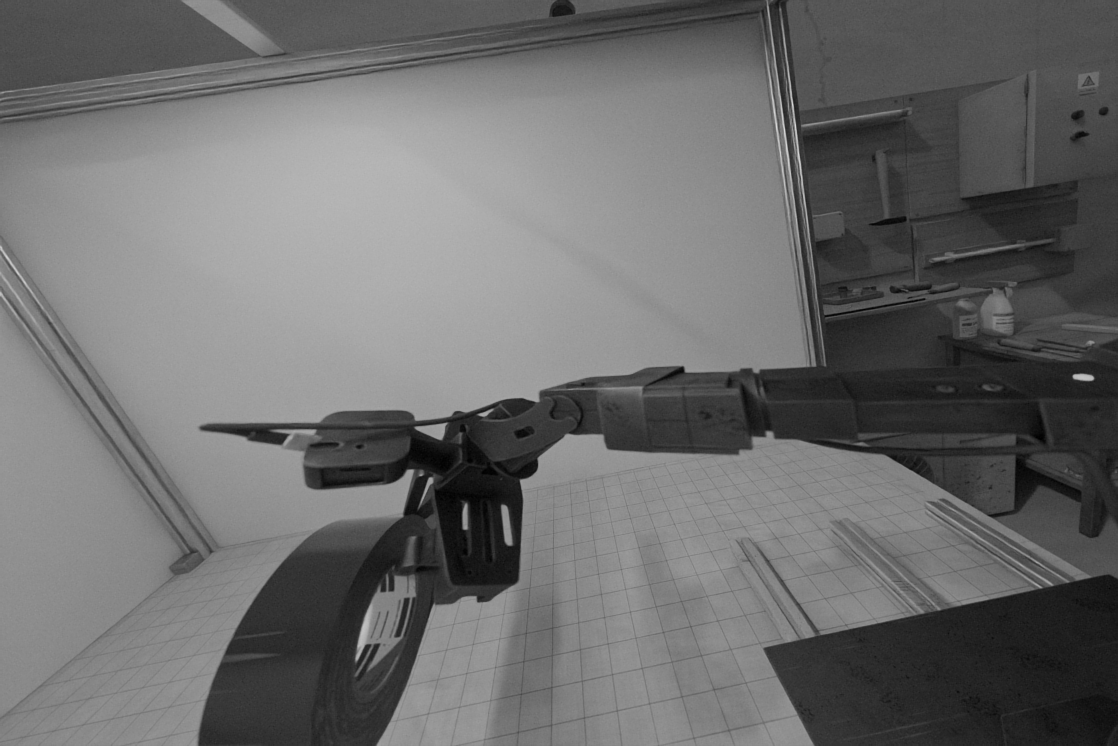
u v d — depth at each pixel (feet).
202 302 2.027
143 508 2.164
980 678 1.069
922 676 1.095
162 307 2.017
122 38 3.286
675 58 1.927
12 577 1.650
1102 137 3.447
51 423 1.908
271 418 2.219
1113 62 3.287
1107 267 4.575
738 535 1.827
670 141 2.024
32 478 1.792
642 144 2.016
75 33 3.252
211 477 2.279
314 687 0.562
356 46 1.718
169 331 2.050
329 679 0.590
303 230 1.981
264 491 2.331
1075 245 4.193
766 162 2.094
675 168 2.061
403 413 0.732
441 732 1.228
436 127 1.914
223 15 1.432
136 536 2.097
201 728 0.541
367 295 2.091
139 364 2.080
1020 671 1.070
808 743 1.061
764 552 1.707
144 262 1.955
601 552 1.860
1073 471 3.718
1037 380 0.496
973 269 4.384
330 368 2.175
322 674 0.577
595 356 2.294
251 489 2.321
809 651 1.206
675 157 2.047
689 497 2.153
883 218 4.025
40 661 1.655
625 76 1.928
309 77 1.790
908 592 1.353
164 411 2.156
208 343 2.083
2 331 1.841
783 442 2.542
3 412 1.766
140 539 2.109
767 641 1.339
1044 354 3.594
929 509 1.732
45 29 3.230
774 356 2.396
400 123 1.896
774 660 1.197
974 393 0.493
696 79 1.960
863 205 4.096
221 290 2.020
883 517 1.792
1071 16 3.828
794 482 2.134
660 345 2.312
